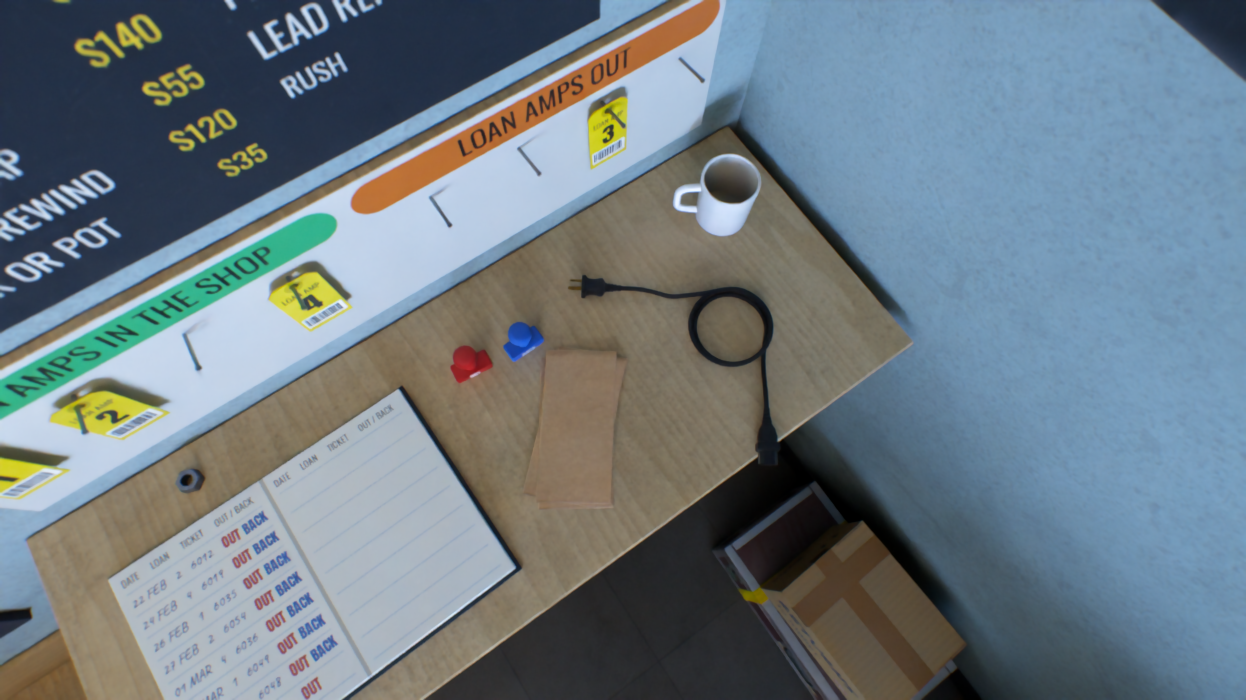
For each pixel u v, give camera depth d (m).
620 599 1.712
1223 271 0.551
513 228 0.898
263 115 0.520
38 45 0.391
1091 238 0.640
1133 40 0.513
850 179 0.908
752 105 1.014
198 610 0.800
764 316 0.945
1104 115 0.564
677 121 0.925
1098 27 0.530
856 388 1.236
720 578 1.734
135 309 0.609
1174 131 0.524
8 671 1.111
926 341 0.965
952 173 0.745
